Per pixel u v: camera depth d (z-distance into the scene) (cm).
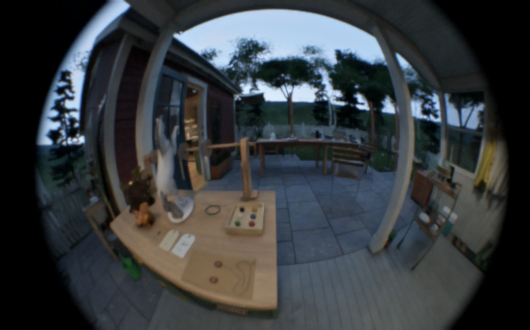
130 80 34.3
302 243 125.8
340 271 82.9
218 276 20.6
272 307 15.1
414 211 114.1
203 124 250.6
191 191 59.2
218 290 16.9
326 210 172.7
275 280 21.1
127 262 32.8
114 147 43.2
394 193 74.9
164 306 26.0
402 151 63.0
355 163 144.9
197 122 254.5
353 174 160.8
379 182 243.4
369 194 202.0
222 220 40.5
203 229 35.4
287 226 153.4
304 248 118.9
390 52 27.5
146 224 28.4
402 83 37.6
